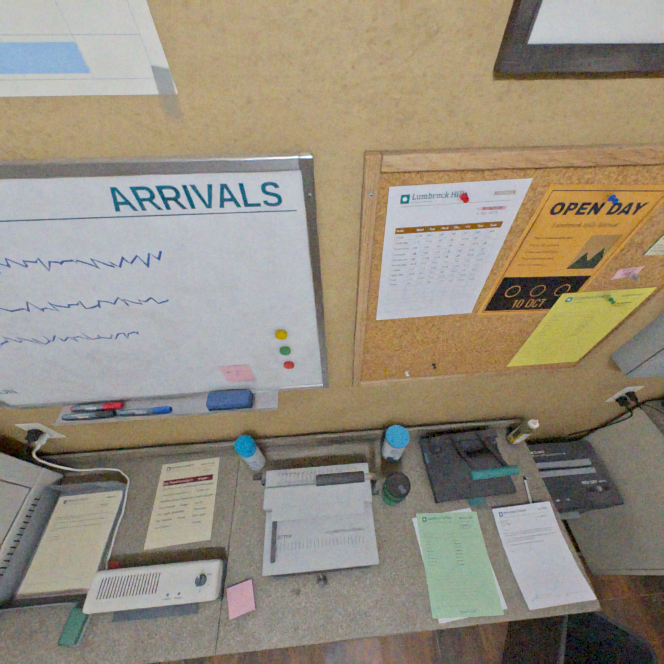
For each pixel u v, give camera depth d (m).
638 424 1.202
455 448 1.147
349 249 0.519
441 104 0.365
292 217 0.453
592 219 0.497
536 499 1.070
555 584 0.918
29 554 0.945
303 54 0.320
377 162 0.394
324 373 0.804
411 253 0.521
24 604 0.881
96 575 0.863
